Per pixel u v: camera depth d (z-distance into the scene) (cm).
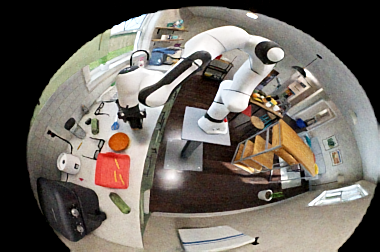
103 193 36.4
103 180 38.6
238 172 174.4
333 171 178.1
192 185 142.6
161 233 58.6
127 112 34.7
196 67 19.5
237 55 169.4
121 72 16.3
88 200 24.3
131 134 52.7
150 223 75.1
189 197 135.0
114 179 41.4
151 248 33.6
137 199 42.6
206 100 214.1
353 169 93.8
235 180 167.2
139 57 64.1
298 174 246.8
